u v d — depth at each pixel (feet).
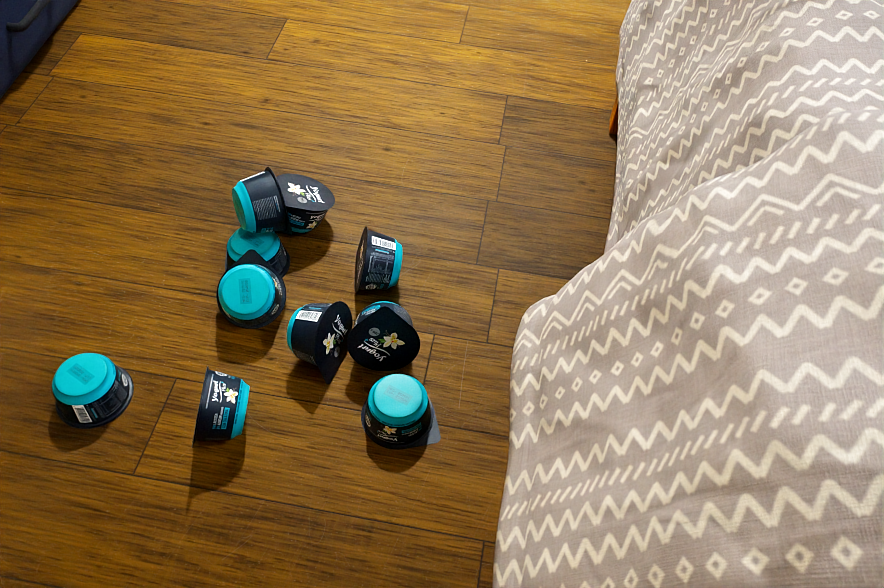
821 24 2.122
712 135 2.281
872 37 2.052
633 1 3.587
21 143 4.424
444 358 3.656
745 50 2.307
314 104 4.771
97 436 3.318
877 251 1.325
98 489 3.171
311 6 5.438
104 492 3.165
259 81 4.885
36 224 4.048
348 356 3.636
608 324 1.773
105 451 3.277
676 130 2.579
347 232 4.124
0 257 3.899
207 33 5.176
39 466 3.220
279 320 3.744
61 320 3.680
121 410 3.389
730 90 2.314
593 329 1.821
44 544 3.022
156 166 4.362
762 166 1.666
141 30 5.159
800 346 1.292
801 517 1.118
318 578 2.994
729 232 1.570
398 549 3.080
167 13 5.296
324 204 3.971
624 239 1.947
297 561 3.030
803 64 2.048
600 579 1.402
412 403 3.275
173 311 3.746
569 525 1.542
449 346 3.700
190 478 3.221
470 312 3.833
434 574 3.026
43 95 4.695
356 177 4.389
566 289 2.062
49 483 3.177
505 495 1.824
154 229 4.068
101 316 3.706
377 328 3.420
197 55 5.020
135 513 3.117
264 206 3.625
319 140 4.568
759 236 1.518
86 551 3.013
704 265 1.551
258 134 4.573
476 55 5.174
